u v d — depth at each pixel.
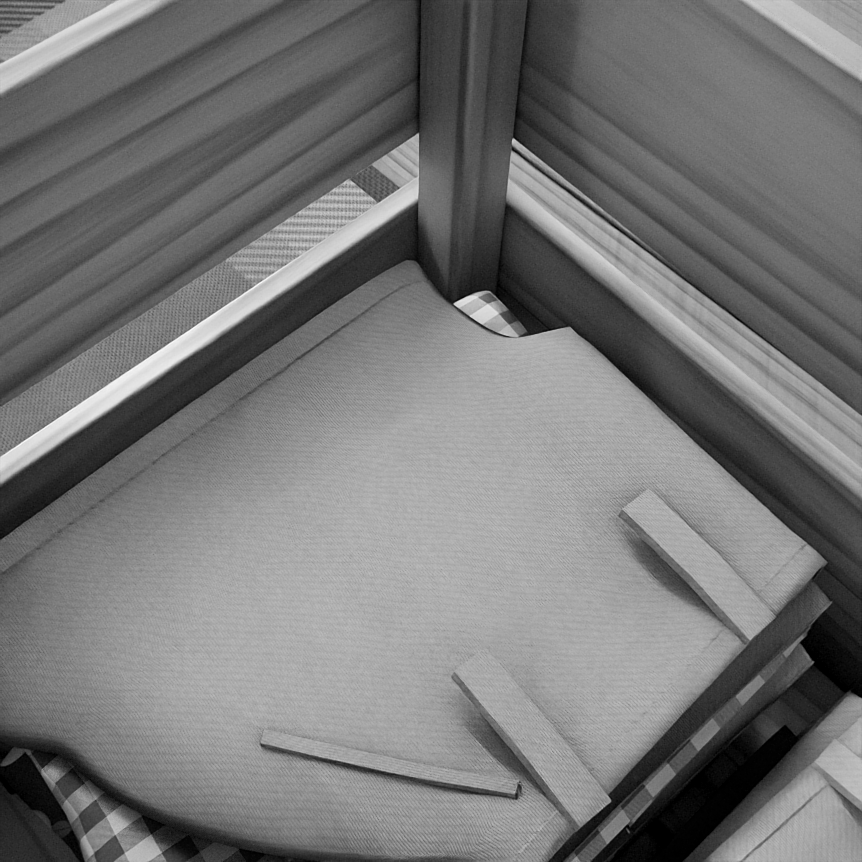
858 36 0.577
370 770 0.271
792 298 0.303
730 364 0.353
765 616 0.280
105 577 0.294
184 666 0.283
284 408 0.319
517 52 0.323
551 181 0.528
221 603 0.291
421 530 0.301
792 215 0.285
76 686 0.280
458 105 0.328
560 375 0.315
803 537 0.366
